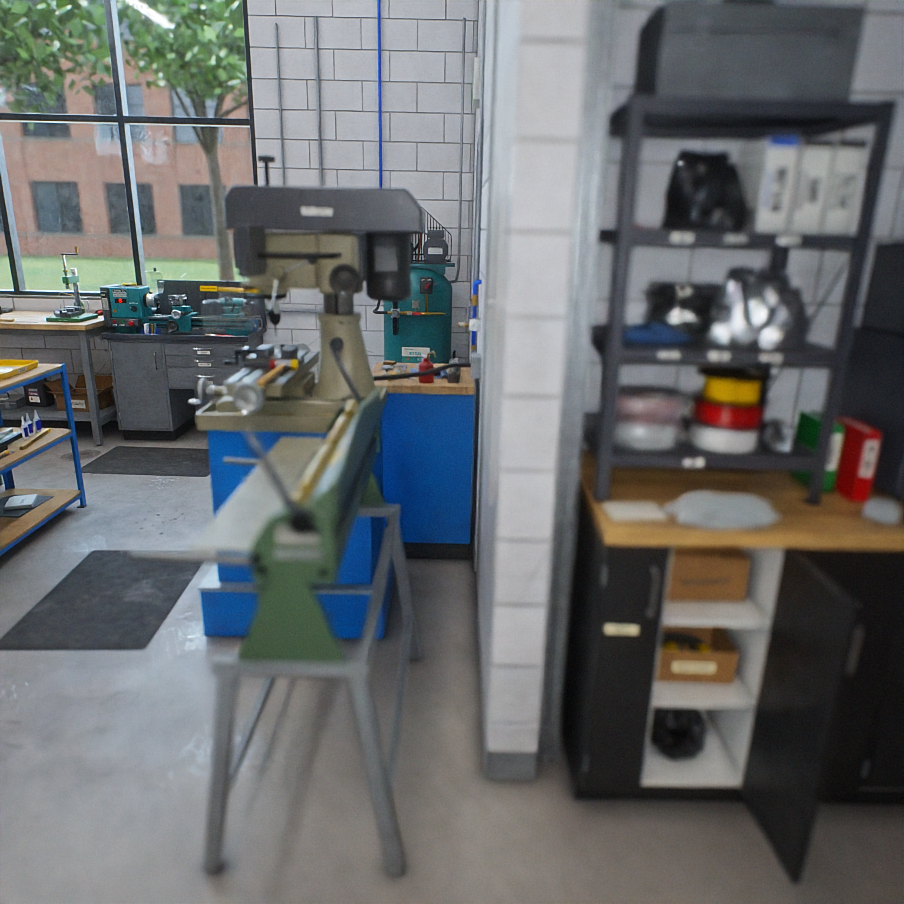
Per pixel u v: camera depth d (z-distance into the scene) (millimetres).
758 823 1888
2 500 3931
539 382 1789
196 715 2414
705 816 2043
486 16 3449
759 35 1649
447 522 3523
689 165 1761
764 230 1731
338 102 5164
